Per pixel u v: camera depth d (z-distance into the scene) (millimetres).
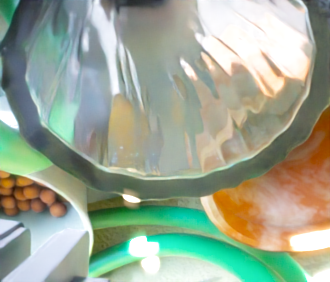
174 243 278
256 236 260
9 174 305
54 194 326
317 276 292
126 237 371
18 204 337
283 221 279
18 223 97
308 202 287
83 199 278
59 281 76
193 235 276
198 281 315
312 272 296
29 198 340
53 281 73
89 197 386
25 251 97
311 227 277
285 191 295
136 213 336
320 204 284
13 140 151
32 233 332
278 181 302
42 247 86
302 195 292
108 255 298
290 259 260
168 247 280
